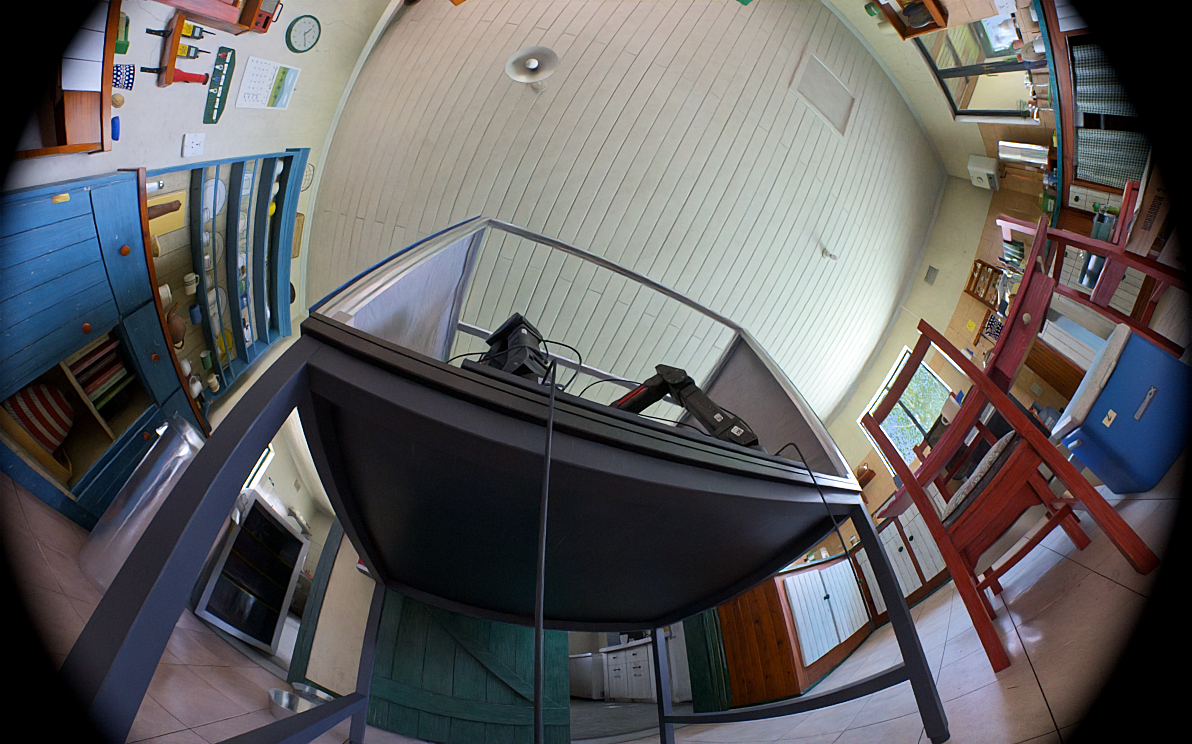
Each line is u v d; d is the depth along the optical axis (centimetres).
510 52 108.3
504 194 169.0
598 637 385.7
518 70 95.5
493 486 39.0
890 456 55.5
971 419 28.2
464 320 214.3
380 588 68.5
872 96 84.2
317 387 25.1
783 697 56.9
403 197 161.9
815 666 65.3
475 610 80.2
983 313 82.8
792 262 191.3
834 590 114.7
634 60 115.8
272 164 72.3
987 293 75.4
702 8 77.5
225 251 71.3
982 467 21.7
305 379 23.9
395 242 178.2
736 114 132.9
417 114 127.2
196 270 49.2
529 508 41.8
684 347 230.7
